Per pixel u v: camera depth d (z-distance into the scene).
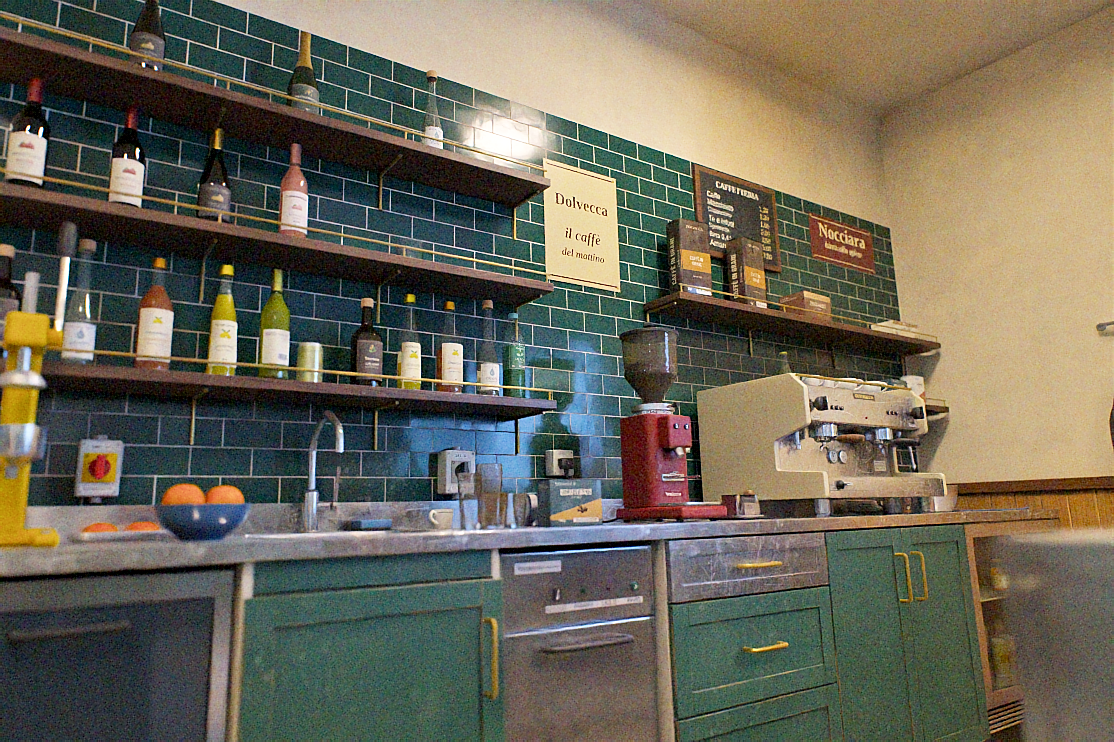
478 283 2.298
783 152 3.623
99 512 1.767
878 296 3.863
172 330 1.933
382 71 2.421
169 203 1.796
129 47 1.993
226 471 1.948
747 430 2.683
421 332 2.338
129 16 2.006
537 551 1.819
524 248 2.622
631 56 3.124
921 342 3.632
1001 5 3.271
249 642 1.354
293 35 2.266
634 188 2.985
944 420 3.738
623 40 3.113
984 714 2.661
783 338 3.358
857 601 2.373
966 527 2.813
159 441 1.872
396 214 2.360
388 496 2.185
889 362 3.815
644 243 2.963
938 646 2.582
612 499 2.641
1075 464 3.252
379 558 1.540
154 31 1.897
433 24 2.579
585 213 2.808
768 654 2.106
